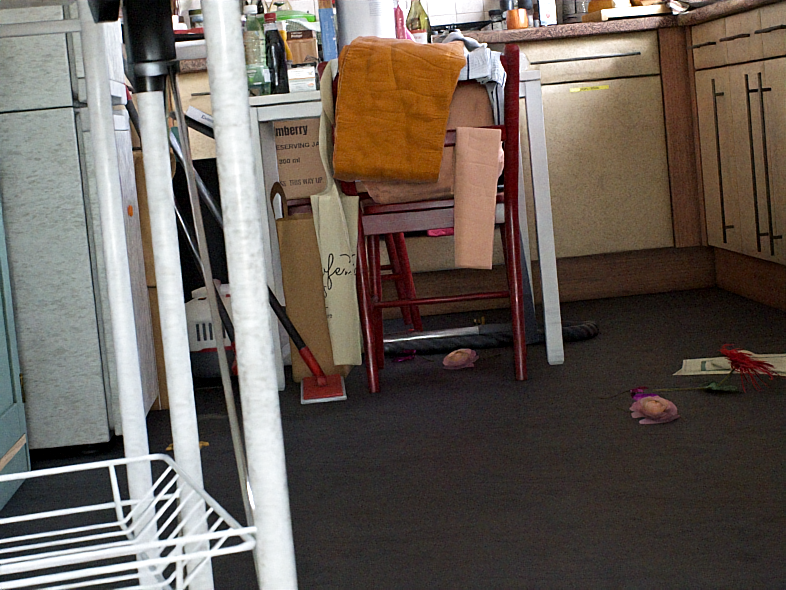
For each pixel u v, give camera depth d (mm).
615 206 5759
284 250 4501
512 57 4119
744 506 2715
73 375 3708
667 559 2445
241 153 822
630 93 5730
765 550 2442
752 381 3762
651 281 5838
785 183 4707
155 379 4237
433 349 4845
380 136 4064
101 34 1275
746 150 5086
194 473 1072
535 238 5755
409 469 3257
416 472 3223
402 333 4987
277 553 840
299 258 4507
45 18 3641
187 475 1005
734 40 5099
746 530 2564
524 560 2514
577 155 5739
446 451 3400
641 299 5708
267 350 833
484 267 4168
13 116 3655
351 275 4145
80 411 3715
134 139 4778
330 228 4175
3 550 999
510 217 4205
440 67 4052
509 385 4156
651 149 5749
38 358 3701
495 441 3456
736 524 2606
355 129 4075
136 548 828
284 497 842
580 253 5771
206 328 4588
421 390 4207
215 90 821
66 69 3652
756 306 5233
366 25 4383
